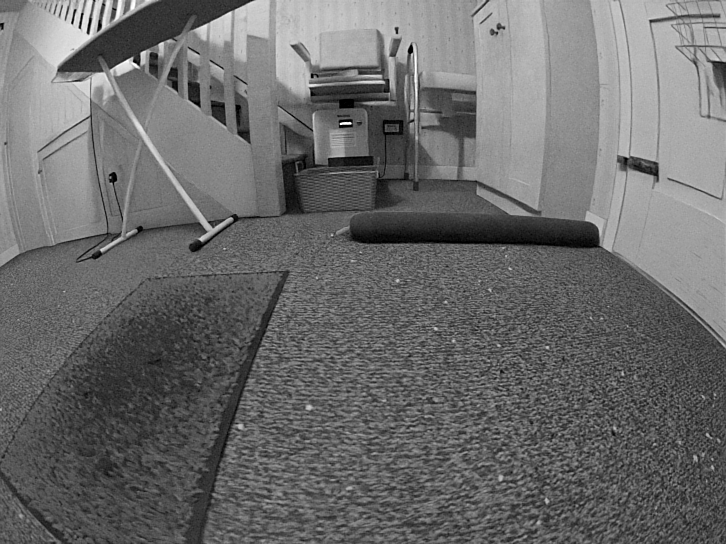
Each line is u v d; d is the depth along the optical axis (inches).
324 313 18.99
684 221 15.49
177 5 18.52
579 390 11.47
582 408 10.44
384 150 71.08
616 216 26.18
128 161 37.55
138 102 32.89
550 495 7.14
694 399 7.98
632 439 7.95
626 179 23.48
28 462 4.54
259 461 9.41
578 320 16.71
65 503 4.24
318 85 47.90
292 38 56.30
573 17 19.20
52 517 3.13
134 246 34.53
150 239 36.89
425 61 59.59
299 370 14.26
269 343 16.19
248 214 43.20
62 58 23.24
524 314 17.92
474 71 60.05
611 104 22.42
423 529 6.97
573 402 10.90
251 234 34.94
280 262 26.67
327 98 57.81
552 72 23.63
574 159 28.42
